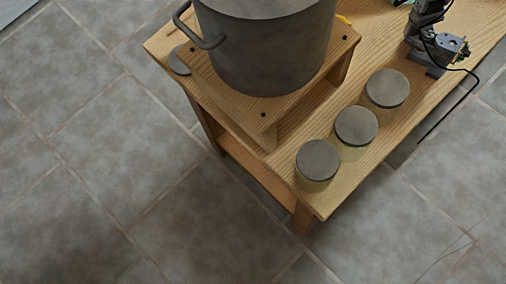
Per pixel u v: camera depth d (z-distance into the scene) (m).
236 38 0.556
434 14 0.795
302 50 0.598
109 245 1.605
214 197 1.630
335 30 0.752
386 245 1.529
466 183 1.575
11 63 1.883
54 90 1.826
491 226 1.523
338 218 1.570
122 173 1.688
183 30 0.550
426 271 1.493
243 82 0.678
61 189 1.687
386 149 0.838
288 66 0.624
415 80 0.878
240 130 0.873
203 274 1.546
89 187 1.681
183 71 0.911
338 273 1.512
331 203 0.813
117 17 1.917
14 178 1.717
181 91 1.780
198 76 0.756
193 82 0.916
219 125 1.393
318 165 0.728
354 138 0.738
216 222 1.600
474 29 0.903
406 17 0.924
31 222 1.655
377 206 1.573
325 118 0.867
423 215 1.551
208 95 0.886
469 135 1.629
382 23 0.924
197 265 1.557
